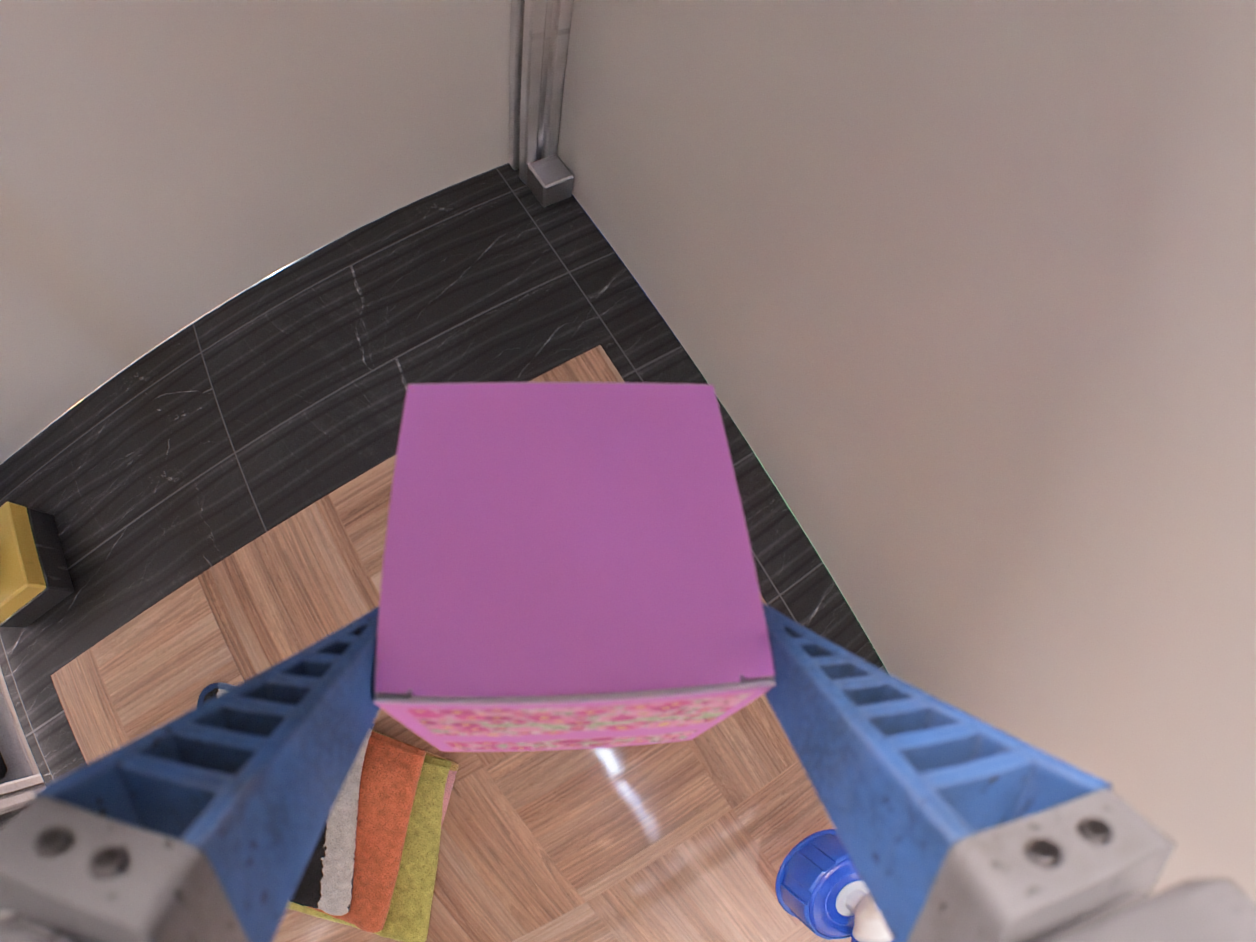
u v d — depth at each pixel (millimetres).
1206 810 156
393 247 413
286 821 58
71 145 189
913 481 276
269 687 78
